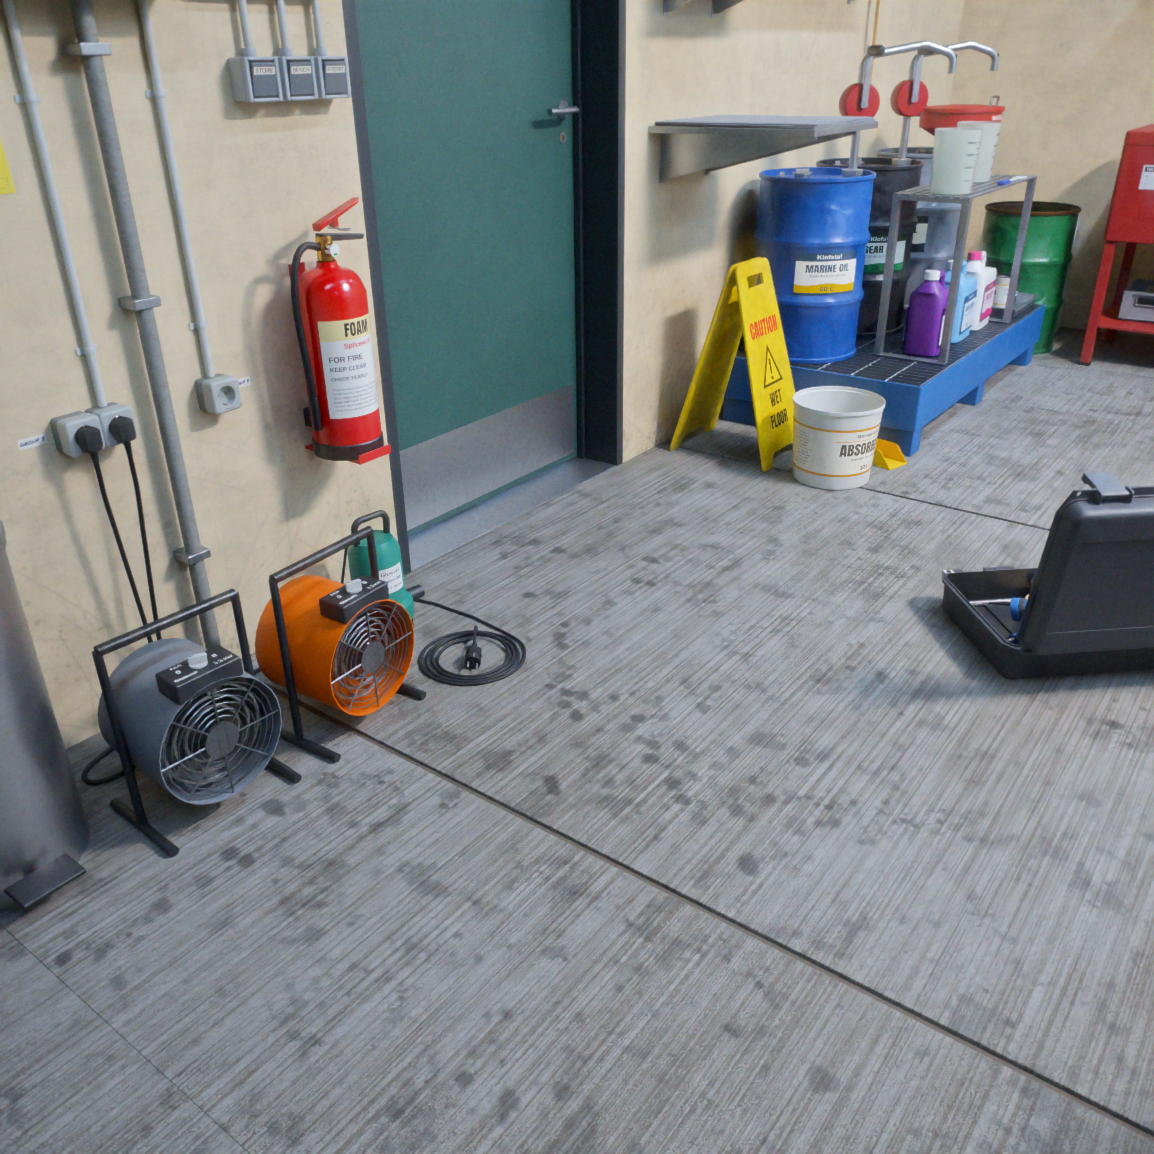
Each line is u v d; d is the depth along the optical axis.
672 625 2.344
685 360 3.439
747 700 2.064
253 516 2.164
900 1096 1.273
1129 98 4.334
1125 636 1.987
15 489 1.745
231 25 1.835
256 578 2.215
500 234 2.761
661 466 3.263
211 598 1.712
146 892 1.612
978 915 1.538
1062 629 1.964
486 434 2.934
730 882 1.609
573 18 2.754
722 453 3.361
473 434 2.888
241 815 1.774
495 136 2.647
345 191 2.132
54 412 1.763
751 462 3.285
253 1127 1.251
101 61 1.625
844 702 2.052
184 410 1.965
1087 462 3.228
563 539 2.777
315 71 1.955
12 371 1.689
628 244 2.997
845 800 1.781
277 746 1.953
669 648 2.252
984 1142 1.217
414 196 2.481
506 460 3.040
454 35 2.447
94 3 1.639
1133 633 1.984
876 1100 1.269
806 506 2.952
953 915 1.539
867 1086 1.286
